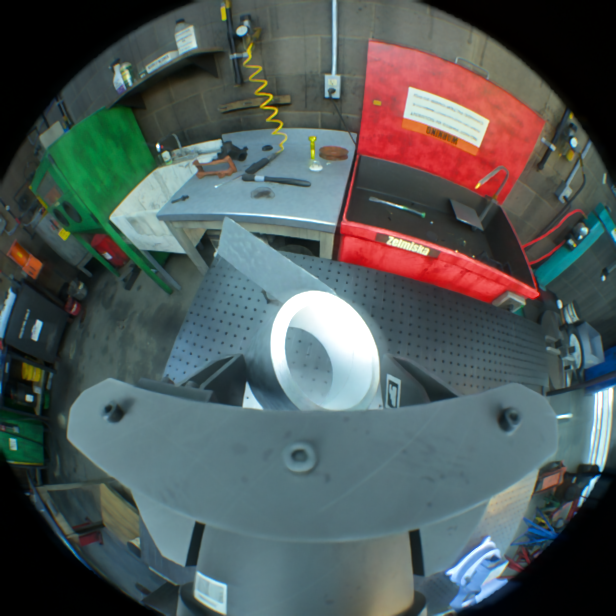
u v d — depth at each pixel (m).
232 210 0.567
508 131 0.301
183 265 1.630
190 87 0.467
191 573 0.173
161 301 1.488
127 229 0.798
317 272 0.527
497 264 0.637
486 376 0.394
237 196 0.599
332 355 0.137
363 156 0.729
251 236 0.119
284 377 0.077
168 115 0.607
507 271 0.617
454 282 0.593
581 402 0.756
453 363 0.417
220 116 0.667
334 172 0.645
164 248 0.937
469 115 0.354
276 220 0.557
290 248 1.111
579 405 0.754
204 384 0.063
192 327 0.475
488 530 0.186
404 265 0.611
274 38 0.266
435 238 0.757
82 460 0.818
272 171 0.661
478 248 0.745
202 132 0.756
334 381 0.130
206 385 0.063
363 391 0.100
